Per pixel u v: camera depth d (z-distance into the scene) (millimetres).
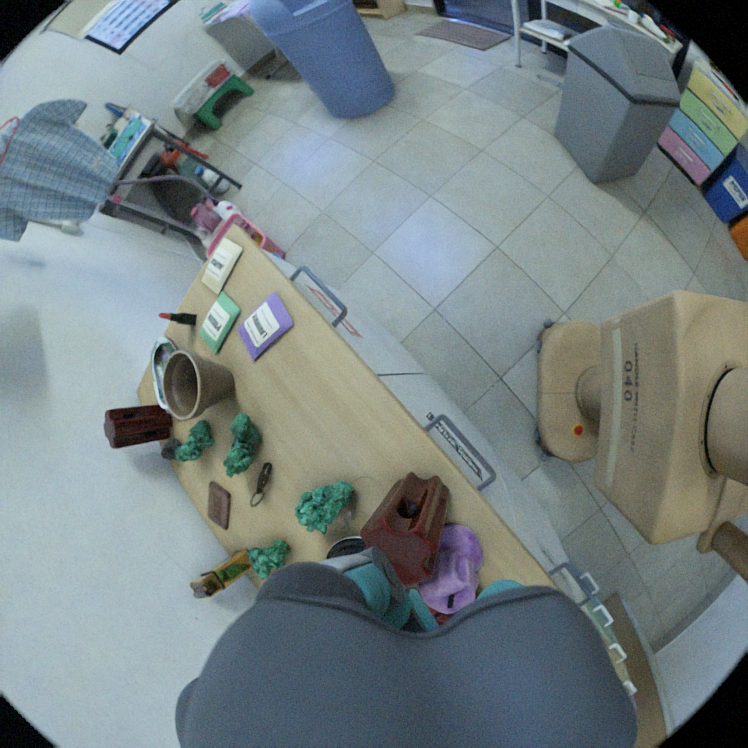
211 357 518
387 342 909
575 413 782
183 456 484
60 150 352
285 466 461
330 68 899
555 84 824
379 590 64
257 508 489
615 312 903
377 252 1284
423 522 245
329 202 1368
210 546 527
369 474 409
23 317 417
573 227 949
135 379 681
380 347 740
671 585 657
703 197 546
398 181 1232
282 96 1505
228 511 514
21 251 462
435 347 1204
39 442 339
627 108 362
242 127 1639
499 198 1066
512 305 1080
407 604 80
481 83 1009
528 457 1066
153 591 353
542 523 703
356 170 1309
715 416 167
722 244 539
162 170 1972
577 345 776
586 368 765
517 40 671
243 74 1592
